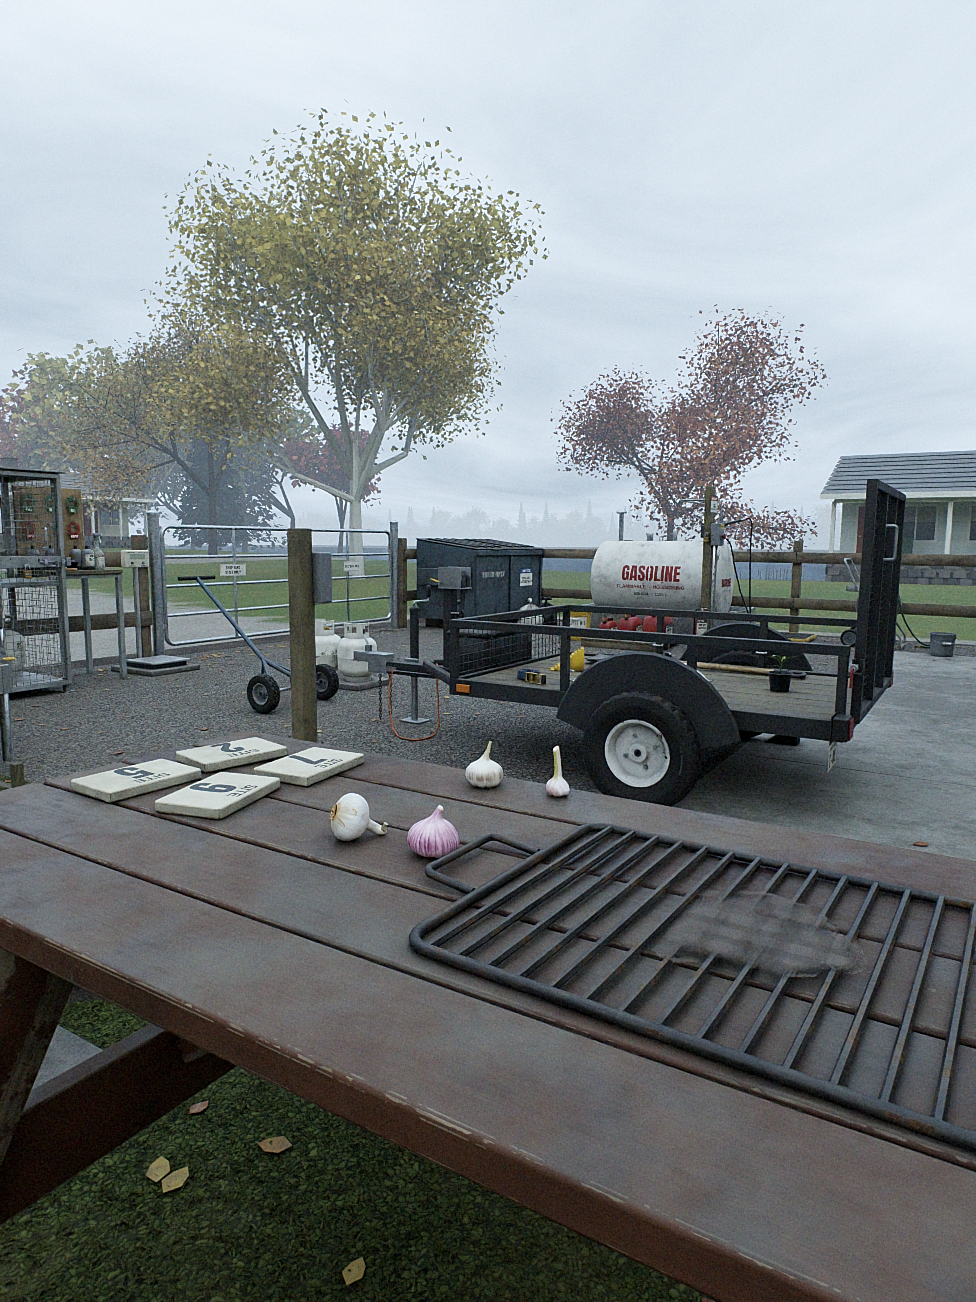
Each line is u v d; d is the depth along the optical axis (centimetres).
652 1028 63.4
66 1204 138.9
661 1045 63.0
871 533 311.4
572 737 481.8
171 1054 124.0
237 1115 161.8
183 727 500.4
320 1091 60.5
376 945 78.4
